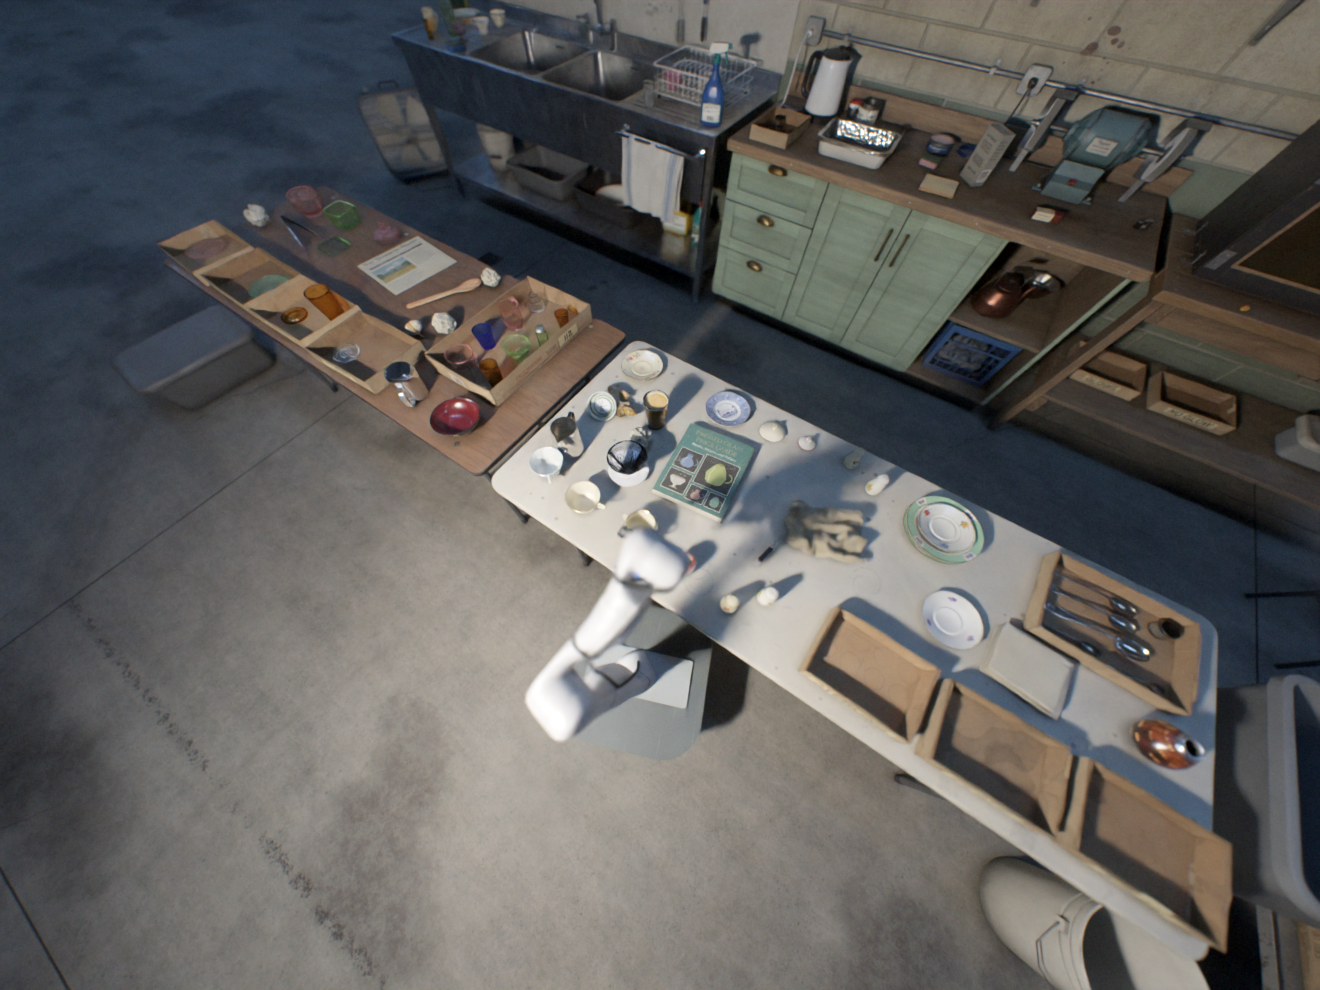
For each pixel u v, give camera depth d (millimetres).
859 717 878
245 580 1737
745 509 1111
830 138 1797
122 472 1980
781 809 1388
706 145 1850
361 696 1534
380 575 1755
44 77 4155
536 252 2859
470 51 2258
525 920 1251
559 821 1365
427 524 1870
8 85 4054
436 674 1573
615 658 1325
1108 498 1979
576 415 1257
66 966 1192
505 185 2902
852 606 990
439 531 1854
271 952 1211
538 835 1347
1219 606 1736
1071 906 1048
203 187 3206
